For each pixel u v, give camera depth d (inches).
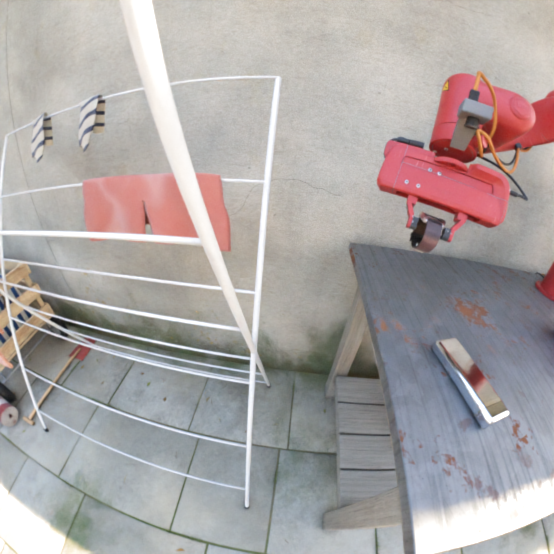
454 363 12.12
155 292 38.72
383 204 25.93
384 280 20.99
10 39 12.77
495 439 8.82
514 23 10.65
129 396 38.53
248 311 38.50
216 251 8.18
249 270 33.69
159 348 48.86
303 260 31.70
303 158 24.16
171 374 43.86
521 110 7.98
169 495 26.25
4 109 19.76
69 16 13.49
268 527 24.43
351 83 19.05
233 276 34.66
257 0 14.78
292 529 24.23
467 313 17.53
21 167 26.22
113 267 36.62
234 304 11.75
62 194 29.06
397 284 20.58
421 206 25.31
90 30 15.37
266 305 37.24
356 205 26.47
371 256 24.87
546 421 8.91
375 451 26.73
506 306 18.63
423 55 16.03
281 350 43.45
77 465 26.10
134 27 2.44
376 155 22.91
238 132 23.17
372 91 19.19
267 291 35.56
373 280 20.87
